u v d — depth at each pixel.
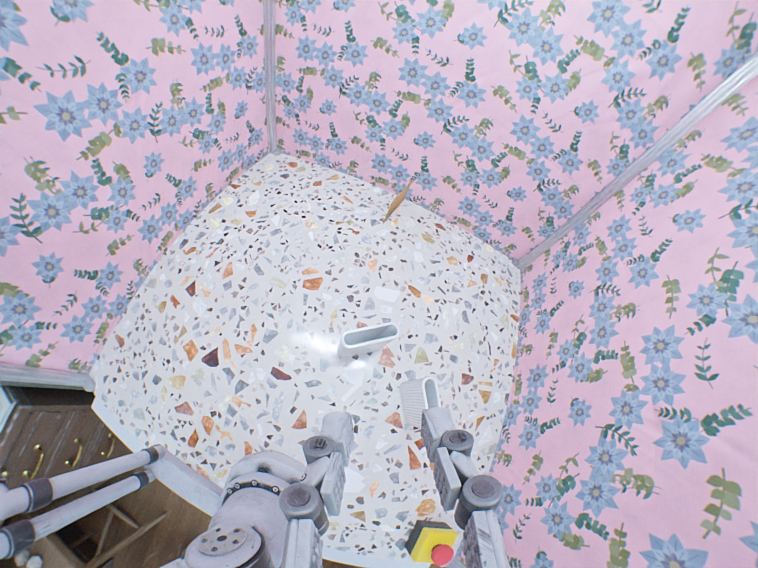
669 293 0.149
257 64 0.301
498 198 0.474
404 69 0.298
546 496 0.195
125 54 0.094
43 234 0.104
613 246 0.273
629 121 0.175
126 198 0.219
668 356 0.130
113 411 0.209
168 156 0.263
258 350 0.355
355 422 0.345
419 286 0.488
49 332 0.132
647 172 0.198
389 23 0.221
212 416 0.282
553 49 0.162
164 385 0.272
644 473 0.098
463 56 0.239
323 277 0.444
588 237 0.349
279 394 0.334
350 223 0.517
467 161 0.432
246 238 0.438
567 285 0.385
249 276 0.406
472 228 0.590
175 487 0.155
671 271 0.150
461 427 0.377
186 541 0.448
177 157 0.285
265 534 0.124
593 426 0.197
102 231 0.196
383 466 0.318
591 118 0.215
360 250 0.491
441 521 0.280
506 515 0.230
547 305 0.433
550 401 0.306
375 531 0.255
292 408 0.330
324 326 0.404
